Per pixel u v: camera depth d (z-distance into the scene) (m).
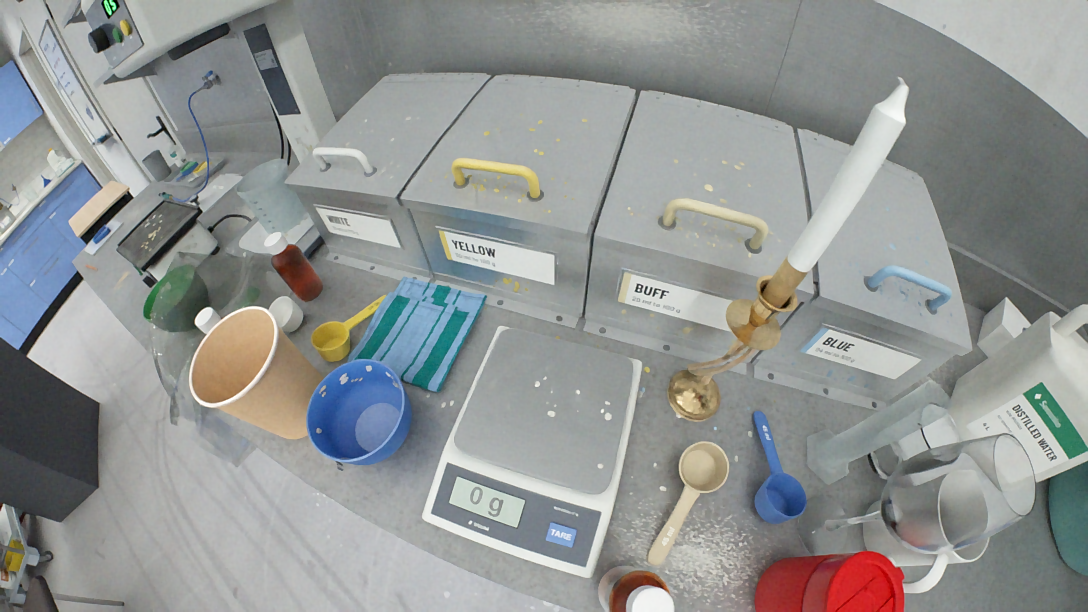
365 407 0.383
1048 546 0.184
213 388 0.294
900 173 0.350
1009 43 0.177
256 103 0.726
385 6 0.472
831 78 0.357
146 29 0.192
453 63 0.539
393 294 0.484
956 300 0.264
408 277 0.511
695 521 0.312
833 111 0.389
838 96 0.370
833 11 0.290
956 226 0.400
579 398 0.348
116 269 0.587
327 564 0.966
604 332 0.446
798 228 0.318
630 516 0.320
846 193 0.156
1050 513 0.206
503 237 0.390
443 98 0.469
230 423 0.372
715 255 0.311
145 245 0.456
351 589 0.925
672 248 0.317
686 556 0.293
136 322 0.478
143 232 0.484
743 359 0.327
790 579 0.221
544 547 0.286
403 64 0.561
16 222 1.161
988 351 0.387
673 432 0.369
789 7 0.313
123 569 0.785
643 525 0.314
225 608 0.811
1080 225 0.234
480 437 0.326
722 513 0.314
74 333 1.568
